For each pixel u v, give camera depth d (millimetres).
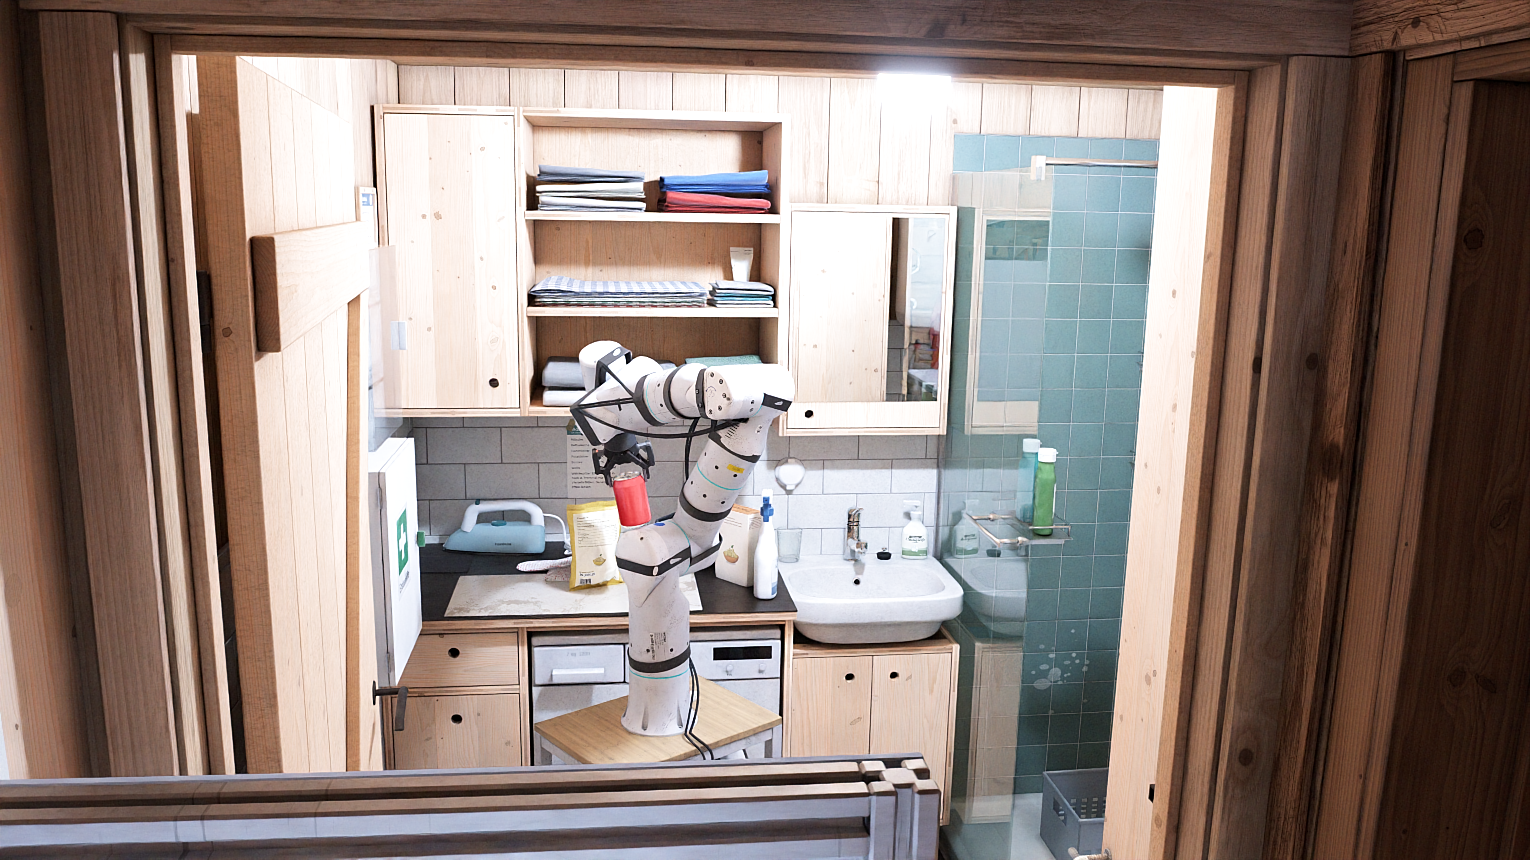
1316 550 1043
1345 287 1000
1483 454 924
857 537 3305
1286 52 981
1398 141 954
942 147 3223
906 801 488
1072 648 3565
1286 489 1060
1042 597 3519
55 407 921
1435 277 907
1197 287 1453
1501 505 936
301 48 940
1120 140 3276
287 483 1224
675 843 473
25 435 874
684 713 2368
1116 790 1697
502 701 2732
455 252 2733
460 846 466
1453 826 991
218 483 1609
